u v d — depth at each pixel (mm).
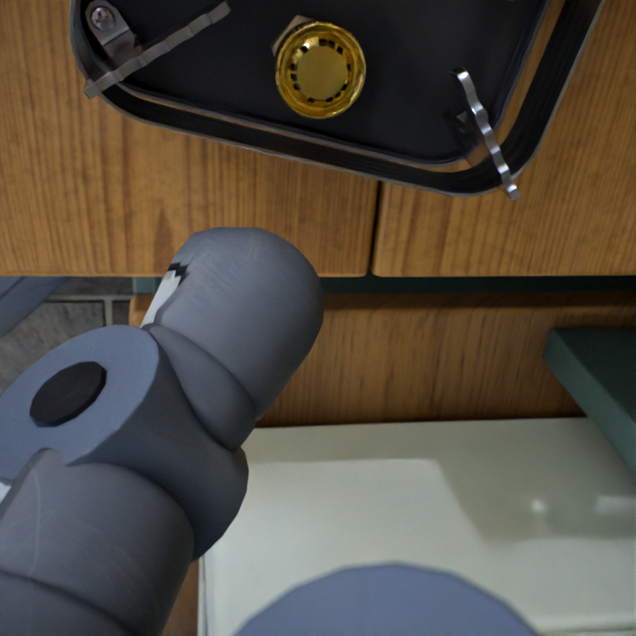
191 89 211
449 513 404
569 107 291
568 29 196
